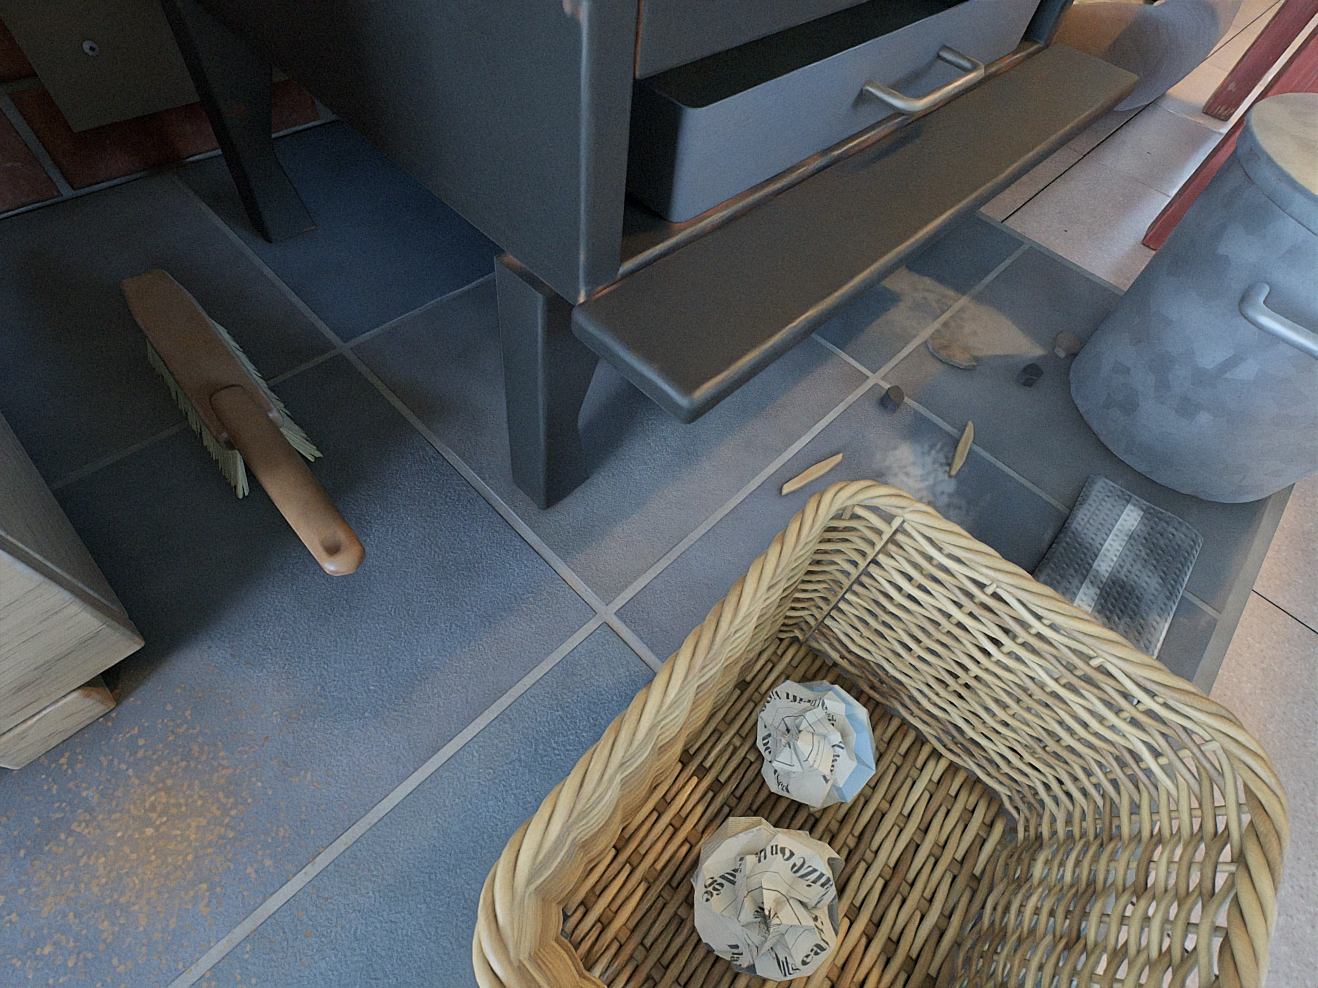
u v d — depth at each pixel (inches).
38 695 10.89
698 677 10.01
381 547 15.01
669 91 12.83
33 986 10.08
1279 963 12.46
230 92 17.06
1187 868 8.91
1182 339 16.67
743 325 10.06
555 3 7.17
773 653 14.39
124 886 10.92
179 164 22.48
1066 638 10.07
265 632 13.60
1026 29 18.37
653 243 10.80
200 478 15.49
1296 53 21.61
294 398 17.17
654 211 11.33
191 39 15.83
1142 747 10.21
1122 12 27.97
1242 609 17.05
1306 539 18.78
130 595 13.71
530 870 7.16
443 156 10.75
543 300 10.79
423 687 13.33
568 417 13.84
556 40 7.47
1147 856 9.58
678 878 11.75
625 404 18.40
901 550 11.28
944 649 11.88
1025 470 18.75
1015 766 12.38
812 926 9.83
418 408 17.45
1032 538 17.37
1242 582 17.44
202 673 12.99
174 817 11.55
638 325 9.78
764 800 12.67
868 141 13.98
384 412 17.25
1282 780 14.55
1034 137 15.03
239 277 19.50
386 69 10.49
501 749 12.83
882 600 12.19
